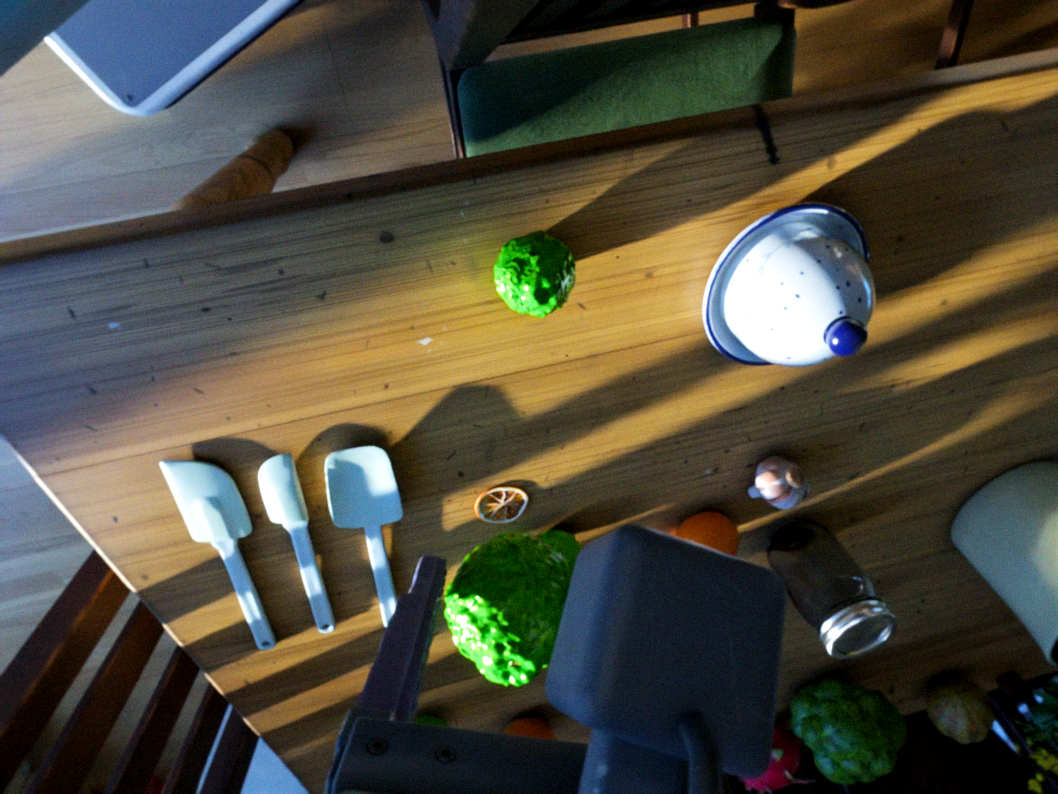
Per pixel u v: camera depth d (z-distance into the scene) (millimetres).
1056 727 614
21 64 902
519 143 656
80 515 474
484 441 514
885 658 908
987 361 584
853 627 555
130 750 629
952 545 763
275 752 718
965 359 576
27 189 994
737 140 410
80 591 580
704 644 68
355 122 1035
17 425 421
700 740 60
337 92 1005
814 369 544
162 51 749
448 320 443
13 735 479
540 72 625
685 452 571
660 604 69
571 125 655
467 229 407
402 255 408
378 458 482
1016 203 486
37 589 1469
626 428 538
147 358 413
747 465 599
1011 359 590
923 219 477
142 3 720
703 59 648
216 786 771
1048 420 657
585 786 75
